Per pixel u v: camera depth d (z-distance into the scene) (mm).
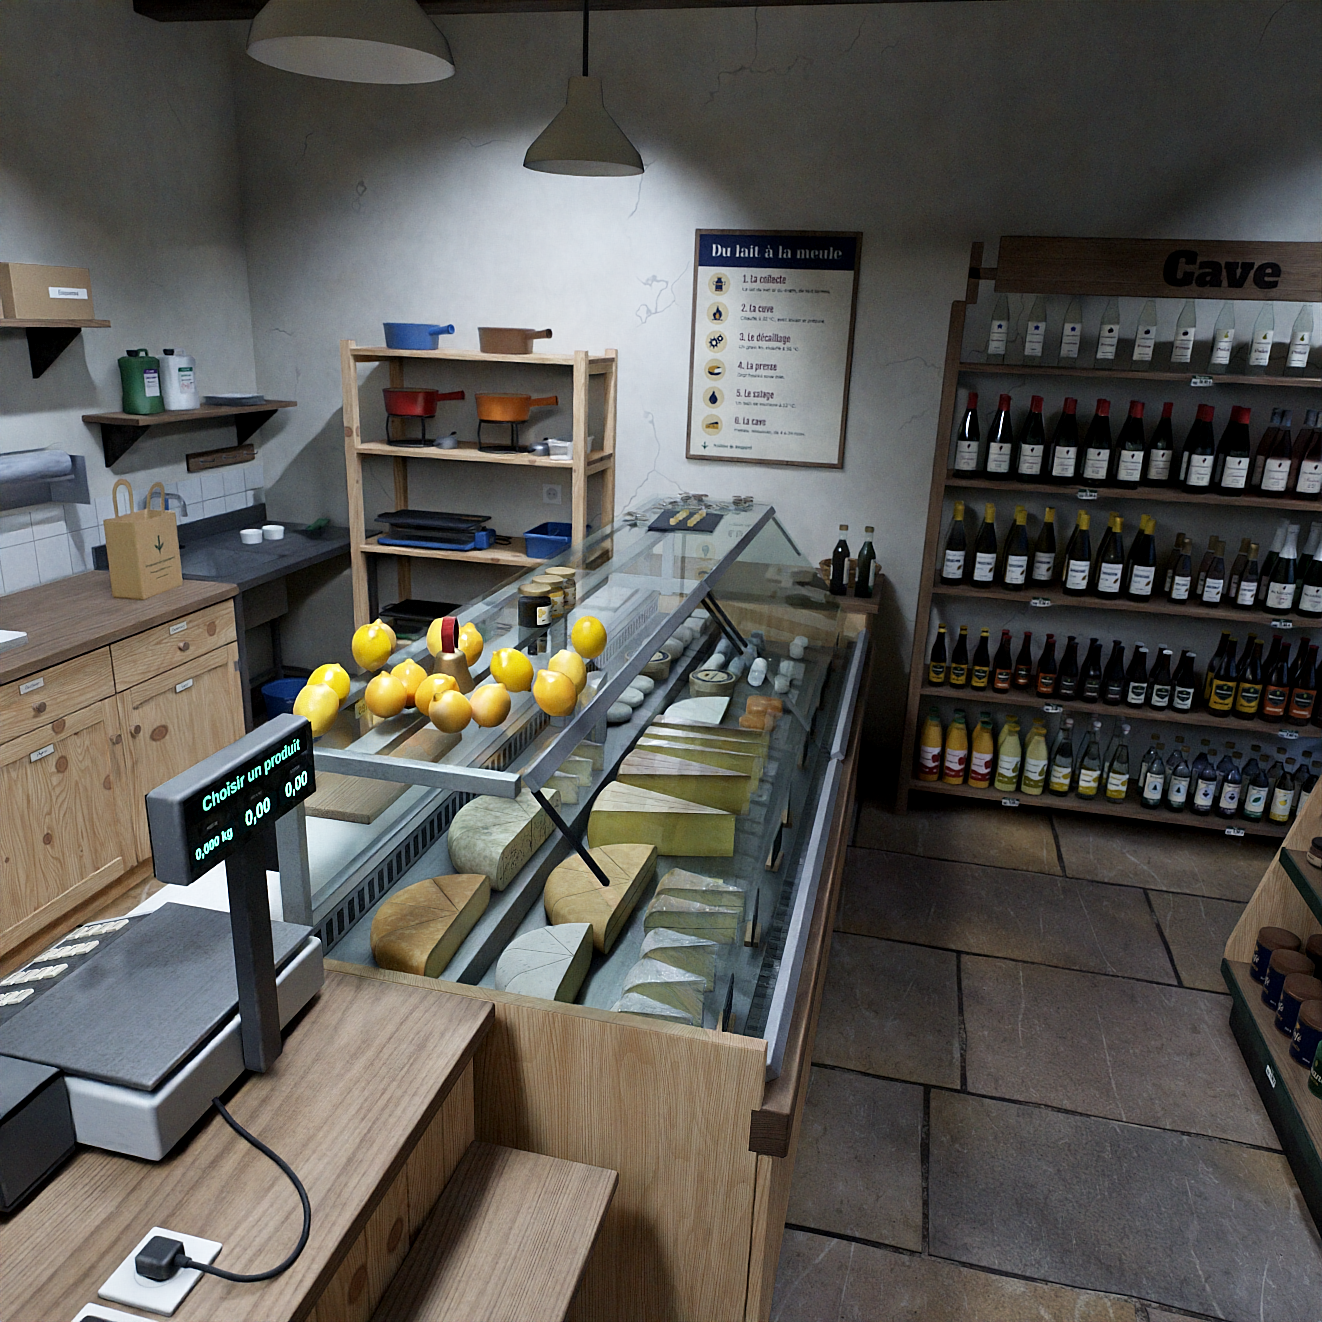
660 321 4224
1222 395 3828
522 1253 1382
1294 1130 2369
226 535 4527
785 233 4003
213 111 4261
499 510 4621
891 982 3140
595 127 2159
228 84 4332
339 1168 1224
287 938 1462
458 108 4170
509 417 4135
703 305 4150
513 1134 1645
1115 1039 2924
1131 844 4053
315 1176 1211
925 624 3973
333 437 4708
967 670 4288
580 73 4026
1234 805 3935
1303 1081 2485
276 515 4890
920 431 4111
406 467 4655
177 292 4171
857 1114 2609
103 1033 1259
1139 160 3678
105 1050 1231
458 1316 1292
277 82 4309
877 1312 2086
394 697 1600
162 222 4050
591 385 4365
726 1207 1587
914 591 4296
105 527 3445
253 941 1282
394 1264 1351
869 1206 2337
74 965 1440
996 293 3906
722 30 3869
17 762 2905
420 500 4697
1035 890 3692
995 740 4395
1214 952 3359
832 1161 2459
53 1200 1165
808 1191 2371
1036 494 4077
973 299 3634
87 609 3376
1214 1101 2700
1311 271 3360
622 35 3953
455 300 4397
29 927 3001
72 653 3021
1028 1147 2524
